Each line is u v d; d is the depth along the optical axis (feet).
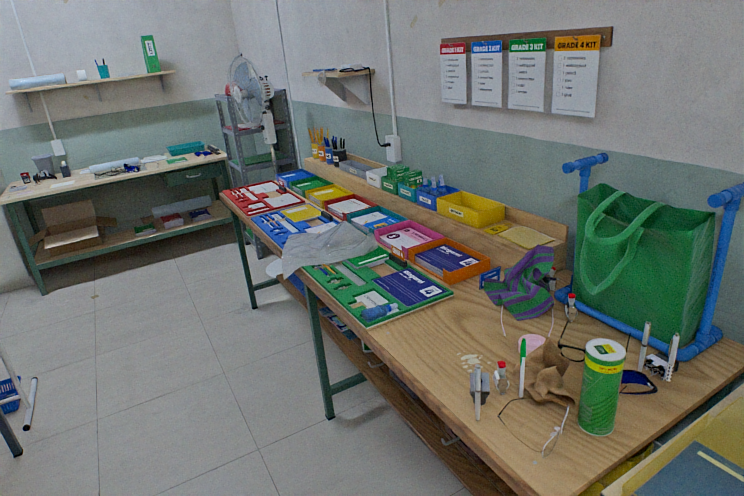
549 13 4.424
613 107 4.120
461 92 5.675
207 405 7.220
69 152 12.501
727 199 2.990
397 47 6.752
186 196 14.348
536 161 5.068
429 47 6.125
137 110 13.000
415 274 5.045
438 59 6.033
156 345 8.879
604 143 4.295
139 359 8.501
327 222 6.758
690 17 3.381
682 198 3.800
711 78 3.373
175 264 12.342
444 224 5.774
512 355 3.741
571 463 2.759
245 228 13.096
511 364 3.641
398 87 7.007
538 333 3.976
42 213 12.611
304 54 9.696
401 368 3.721
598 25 4.029
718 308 3.769
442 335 4.079
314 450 6.231
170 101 13.340
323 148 8.950
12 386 7.857
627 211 3.896
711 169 3.544
